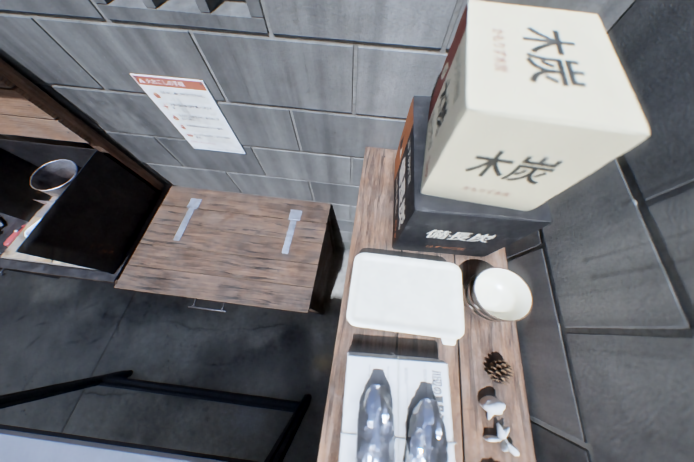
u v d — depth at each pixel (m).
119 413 1.476
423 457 0.361
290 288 1.039
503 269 0.519
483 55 0.318
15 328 1.671
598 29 0.352
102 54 0.628
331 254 1.769
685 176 0.315
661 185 0.339
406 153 0.572
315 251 1.114
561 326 0.471
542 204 0.442
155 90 0.707
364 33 0.510
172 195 1.232
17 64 0.689
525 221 0.431
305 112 0.723
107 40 0.592
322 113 0.721
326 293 1.811
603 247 0.407
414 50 0.533
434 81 0.588
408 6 0.459
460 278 0.515
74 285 1.804
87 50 0.623
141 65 0.644
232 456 1.399
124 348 1.629
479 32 0.342
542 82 0.295
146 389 1.348
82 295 1.774
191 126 0.831
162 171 1.157
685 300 0.302
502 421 0.490
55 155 0.996
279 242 1.130
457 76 0.343
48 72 0.702
